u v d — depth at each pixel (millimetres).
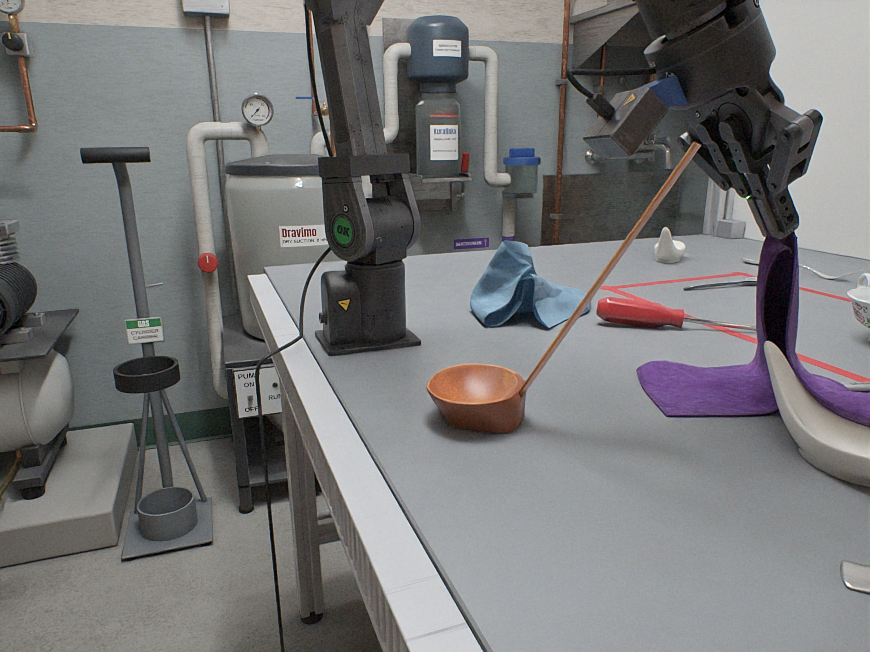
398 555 340
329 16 602
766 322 551
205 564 1448
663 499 385
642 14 436
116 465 1689
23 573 1424
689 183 2347
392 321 665
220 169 1830
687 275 996
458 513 373
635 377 579
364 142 623
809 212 1199
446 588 316
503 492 394
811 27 1155
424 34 1709
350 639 1227
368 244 622
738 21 409
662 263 1092
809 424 441
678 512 371
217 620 1279
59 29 1636
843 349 648
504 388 508
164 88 1748
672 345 666
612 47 2143
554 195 2221
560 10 2052
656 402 520
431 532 355
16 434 1515
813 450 416
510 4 1994
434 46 1710
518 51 2042
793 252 496
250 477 1657
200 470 1859
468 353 648
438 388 502
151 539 1511
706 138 472
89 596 1350
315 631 1247
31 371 1521
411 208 664
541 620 290
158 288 1884
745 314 778
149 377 1394
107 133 1734
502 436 468
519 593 307
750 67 414
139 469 1592
